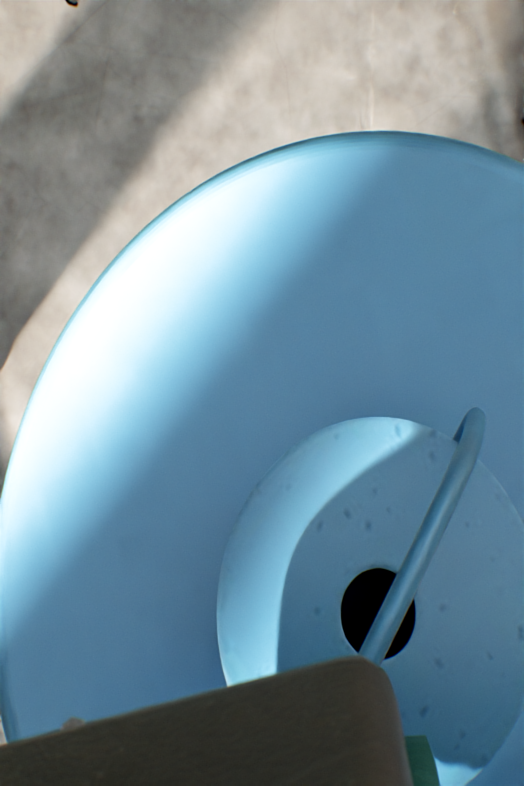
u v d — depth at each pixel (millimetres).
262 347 286
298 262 287
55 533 287
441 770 241
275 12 436
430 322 285
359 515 244
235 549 245
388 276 286
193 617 285
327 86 434
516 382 283
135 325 288
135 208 436
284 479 245
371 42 434
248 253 287
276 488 245
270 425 286
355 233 286
